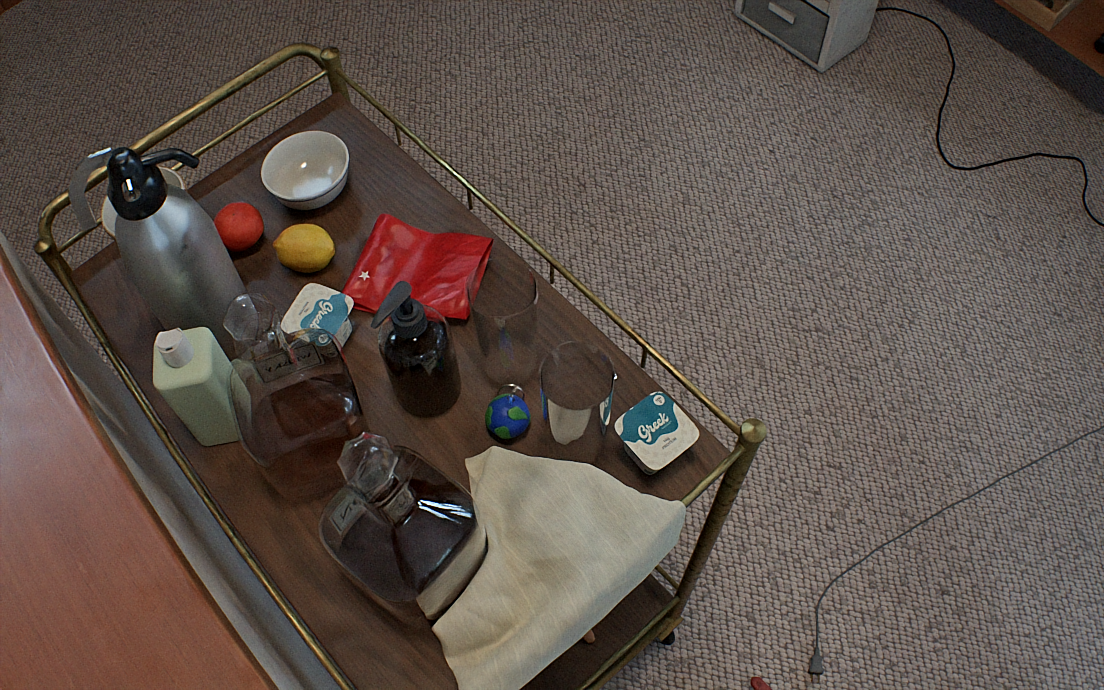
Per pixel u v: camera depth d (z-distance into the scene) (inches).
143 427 45.87
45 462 22.02
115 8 95.24
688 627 60.26
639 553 31.52
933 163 80.44
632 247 75.90
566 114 83.64
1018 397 68.19
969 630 59.17
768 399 68.69
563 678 51.23
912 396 68.50
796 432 67.27
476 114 83.89
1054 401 67.91
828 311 72.49
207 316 33.98
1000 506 63.70
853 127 82.64
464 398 36.28
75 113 86.59
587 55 87.70
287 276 39.41
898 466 65.64
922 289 73.44
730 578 61.89
